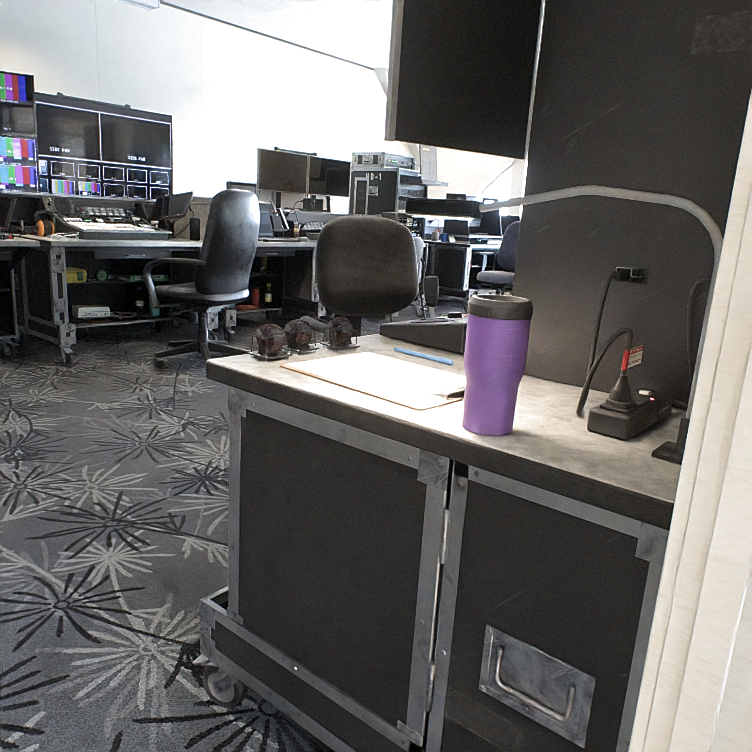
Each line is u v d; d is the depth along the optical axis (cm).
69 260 469.1
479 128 105.9
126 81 668.1
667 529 69.2
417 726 99.0
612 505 72.6
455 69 100.2
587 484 74.1
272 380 106.6
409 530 94.4
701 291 99.4
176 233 501.0
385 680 102.2
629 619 75.1
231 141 778.1
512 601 84.9
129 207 486.4
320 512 106.0
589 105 105.8
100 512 220.1
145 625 163.2
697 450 54.2
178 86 712.6
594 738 80.3
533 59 109.8
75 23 620.0
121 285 503.2
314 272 564.8
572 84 107.0
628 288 106.2
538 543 81.2
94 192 500.1
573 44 106.0
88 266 480.5
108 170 504.9
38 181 447.5
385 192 708.2
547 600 81.6
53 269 394.7
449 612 91.7
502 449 80.9
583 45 105.0
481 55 102.7
